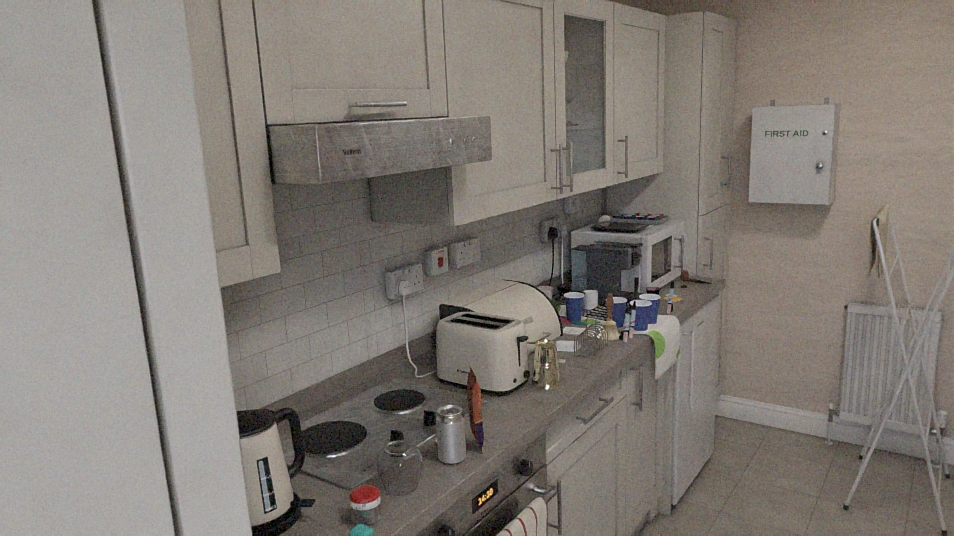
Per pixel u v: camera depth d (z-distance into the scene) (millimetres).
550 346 1987
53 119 123
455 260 2418
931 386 3148
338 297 2011
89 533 135
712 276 3442
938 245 3101
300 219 1868
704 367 3087
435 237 2361
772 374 3642
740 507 2961
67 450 131
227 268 1331
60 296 127
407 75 1717
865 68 3124
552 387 1998
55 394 128
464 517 1581
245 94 1329
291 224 1845
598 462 2268
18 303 121
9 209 119
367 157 1420
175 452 151
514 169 2167
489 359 1960
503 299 2350
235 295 1720
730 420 3773
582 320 2643
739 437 3578
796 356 3553
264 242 1397
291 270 1859
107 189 132
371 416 1861
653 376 2630
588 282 2849
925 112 3029
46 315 125
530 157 2240
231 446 163
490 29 1992
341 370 2048
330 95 1506
